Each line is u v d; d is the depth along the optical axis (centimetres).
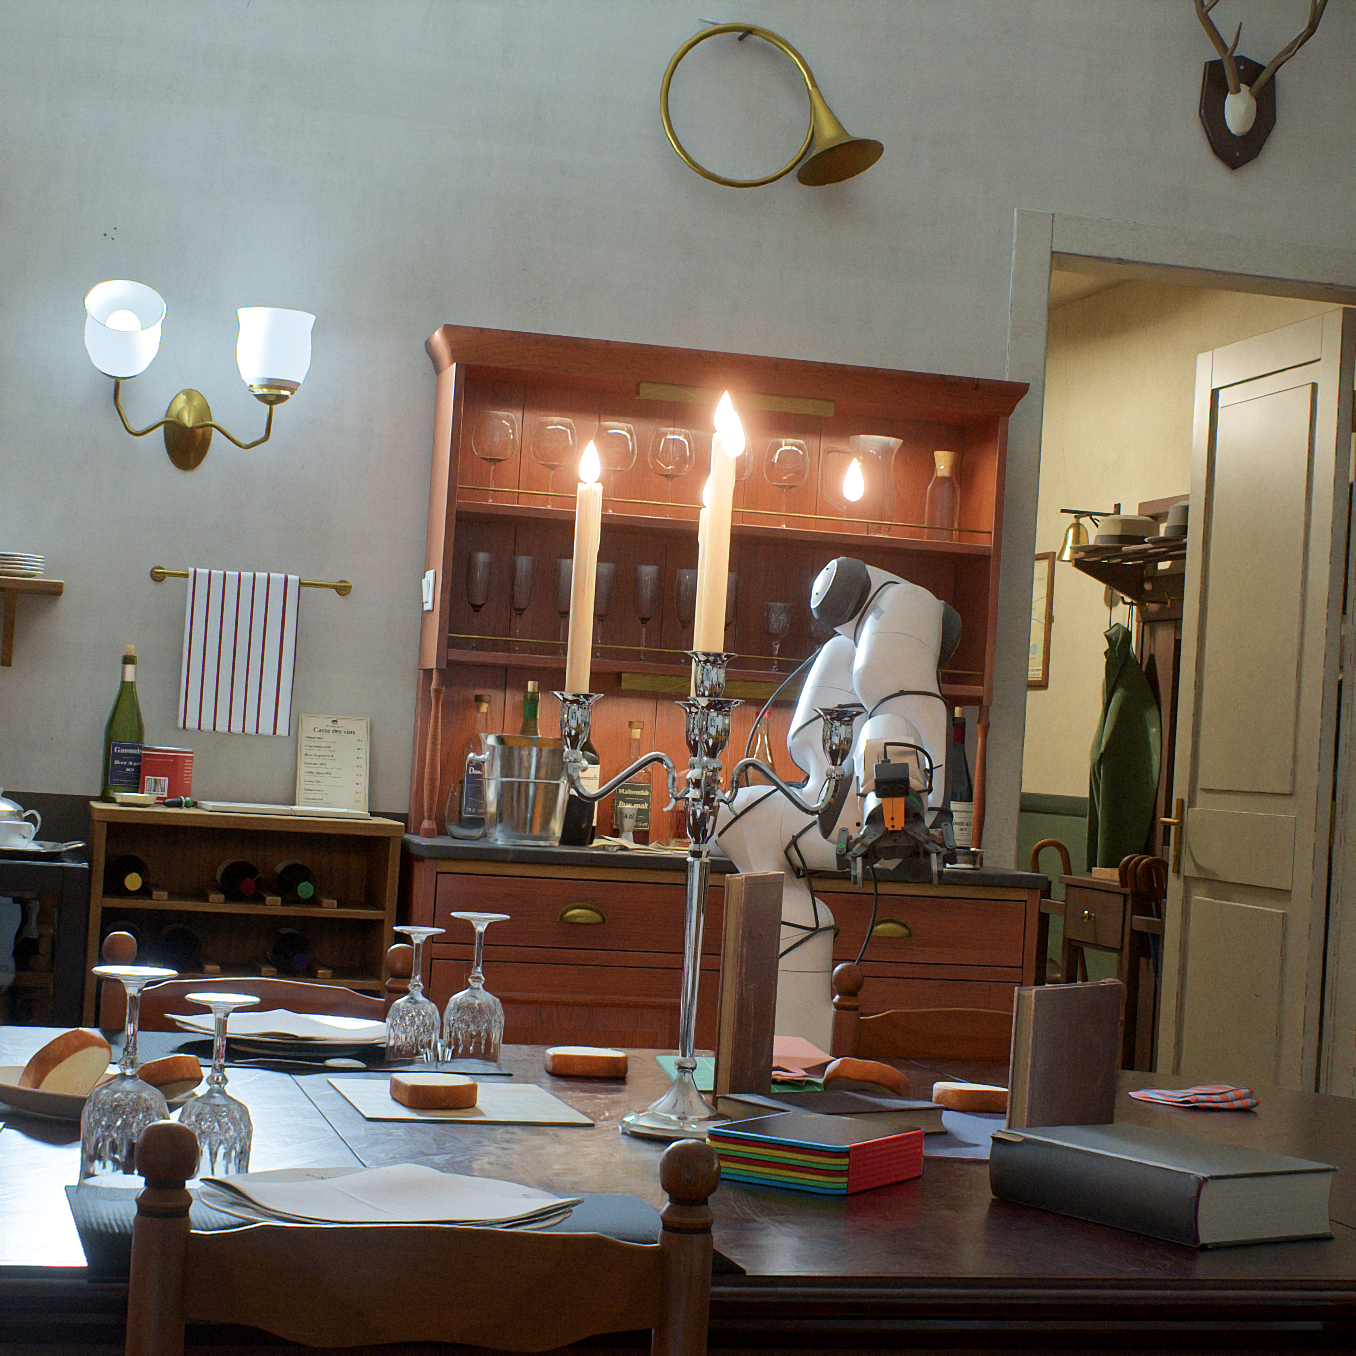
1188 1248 204.8
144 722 539.5
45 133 535.8
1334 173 608.4
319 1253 162.8
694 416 566.0
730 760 567.1
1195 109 599.7
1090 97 593.3
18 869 474.7
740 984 267.9
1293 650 641.5
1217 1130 276.4
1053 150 590.9
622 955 515.3
